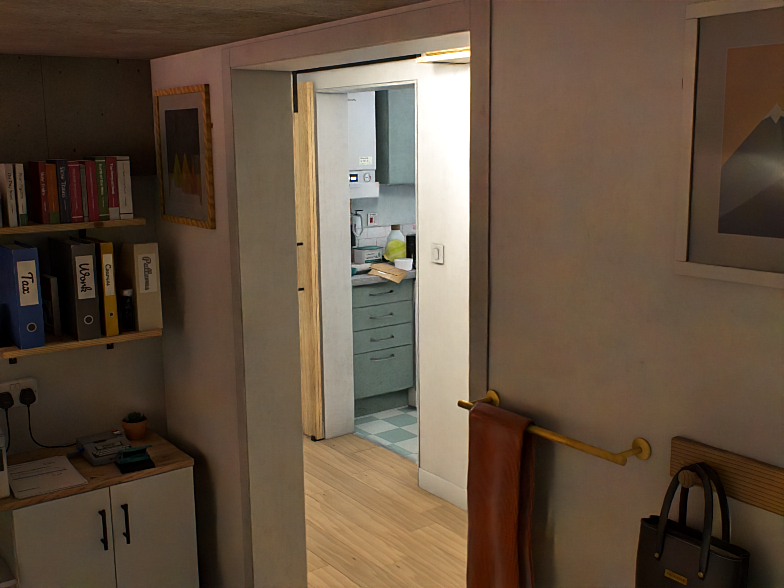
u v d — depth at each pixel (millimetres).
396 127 5563
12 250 2684
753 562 1374
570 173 1585
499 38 1691
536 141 1644
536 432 1616
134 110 3092
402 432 5185
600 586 1643
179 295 3132
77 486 2747
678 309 1432
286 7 1912
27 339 2746
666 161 1418
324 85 4660
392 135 5553
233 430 2892
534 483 1756
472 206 1801
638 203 1472
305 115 4733
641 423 1520
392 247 5665
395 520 3993
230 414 2897
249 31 2326
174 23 2148
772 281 1274
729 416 1378
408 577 3474
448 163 3915
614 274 1531
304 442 5036
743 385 1352
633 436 1538
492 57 1713
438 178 3984
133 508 2866
